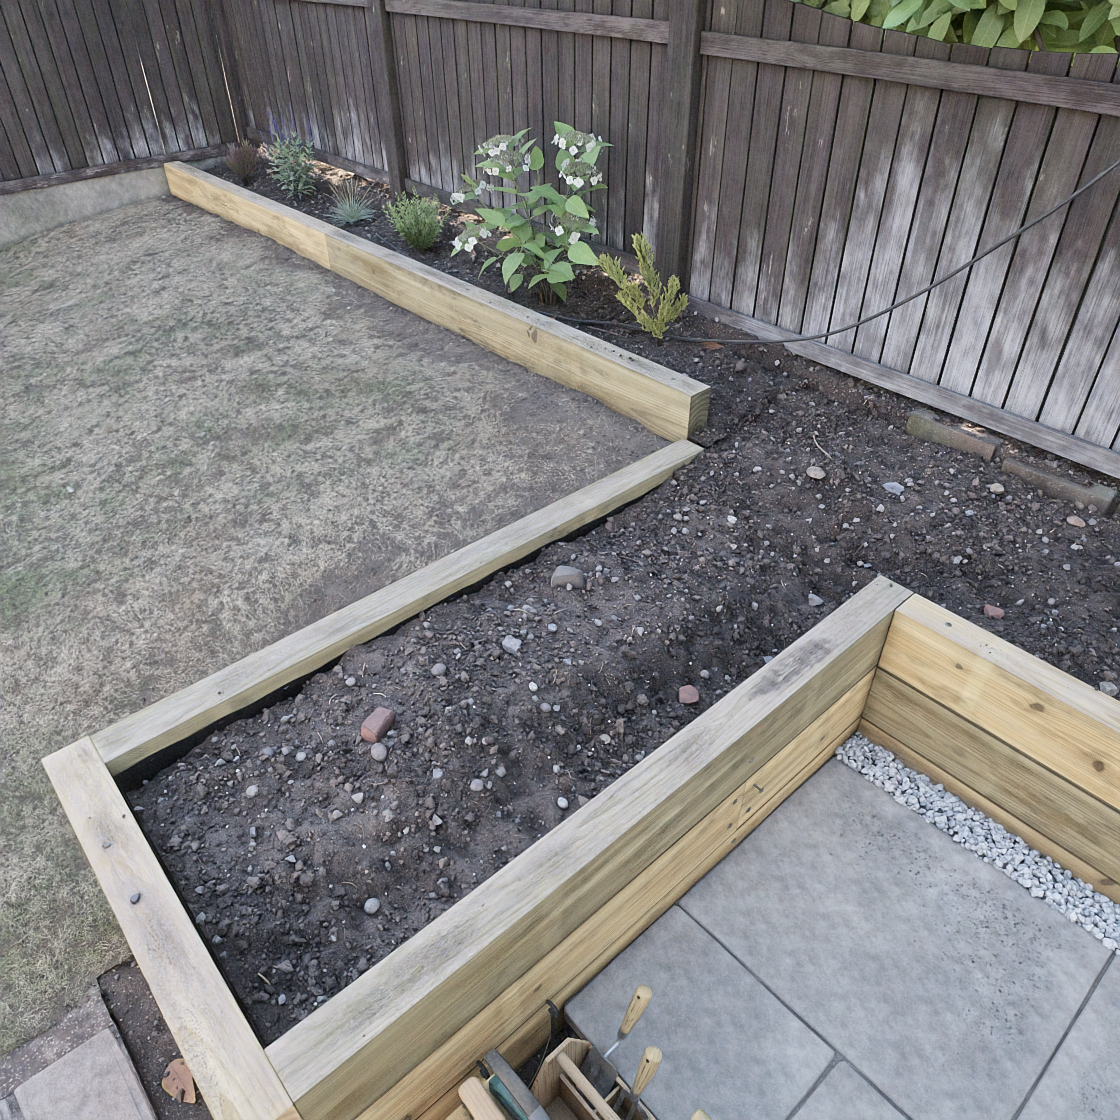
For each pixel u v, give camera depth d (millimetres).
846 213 2629
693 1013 1749
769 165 2764
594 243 3513
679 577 2273
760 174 2804
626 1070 1661
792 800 2176
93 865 1516
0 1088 1722
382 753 1743
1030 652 1977
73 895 2025
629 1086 1639
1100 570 2168
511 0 3317
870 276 2658
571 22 3108
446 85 3841
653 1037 1711
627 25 2926
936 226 2432
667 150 2991
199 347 3651
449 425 2956
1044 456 2489
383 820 1650
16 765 2193
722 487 2587
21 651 2374
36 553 2698
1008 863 2008
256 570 2517
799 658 1932
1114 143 2015
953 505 2422
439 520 2613
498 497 2668
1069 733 1835
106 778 1673
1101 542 2256
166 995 1329
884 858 2037
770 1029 1721
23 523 2824
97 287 4323
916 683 2110
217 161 5612
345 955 1515
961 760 2101
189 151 5452
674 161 2988
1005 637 2035
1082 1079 1632
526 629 2097
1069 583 2156
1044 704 1854
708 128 2881
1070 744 1845
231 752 1814
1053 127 2115
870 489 2512
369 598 2116
